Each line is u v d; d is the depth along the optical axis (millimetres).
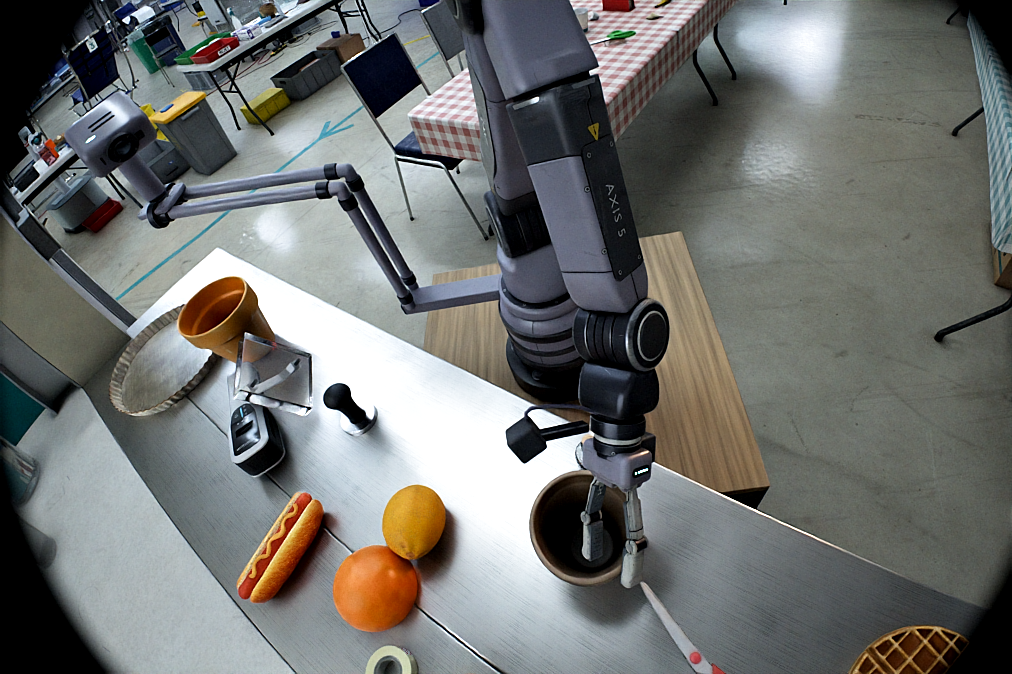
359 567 519
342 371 798
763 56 3045
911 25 3043
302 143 3639
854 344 1619
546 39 276
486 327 988
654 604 489
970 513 1194
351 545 605
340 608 507
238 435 687
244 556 622
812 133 2413
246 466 660
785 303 1790
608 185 315
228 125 4375
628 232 336
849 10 3329
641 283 354
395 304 2238
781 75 2846
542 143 304
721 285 1908
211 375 862
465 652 501
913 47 2829
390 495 639
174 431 793
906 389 1473
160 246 3152
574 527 556
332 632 539
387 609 505
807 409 1515
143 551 653
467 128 1671
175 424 803
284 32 3635
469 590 543
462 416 694
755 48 3139
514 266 662
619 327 351
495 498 607
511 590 534
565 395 823
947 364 1488
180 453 759
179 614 582
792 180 2213
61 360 880
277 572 563
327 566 593
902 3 3316
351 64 2061
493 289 776
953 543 1161
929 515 1227
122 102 490
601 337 363
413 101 3662
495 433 666
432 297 795
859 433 1426
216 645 548
